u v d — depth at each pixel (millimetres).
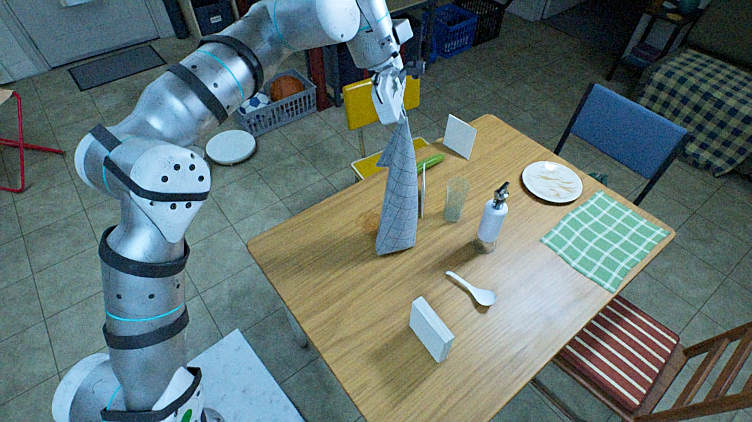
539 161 1436
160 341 577
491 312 1074
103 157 532
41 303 1890
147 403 603
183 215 544
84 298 1909
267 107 2604
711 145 2427
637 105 1547
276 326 1826
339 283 1127
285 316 1858
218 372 1063
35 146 2337
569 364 1275
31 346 1756
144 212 523
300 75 2838
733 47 2469
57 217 2230
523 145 1522
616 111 1604
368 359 989
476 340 1023
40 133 2703
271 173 2472
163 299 566
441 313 1071
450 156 1477
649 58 2950
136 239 526
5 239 2129
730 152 2371
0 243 2112
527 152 1496
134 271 529
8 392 1632
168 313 580
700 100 2361
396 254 1193
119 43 3404
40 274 1992
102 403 617
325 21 644
